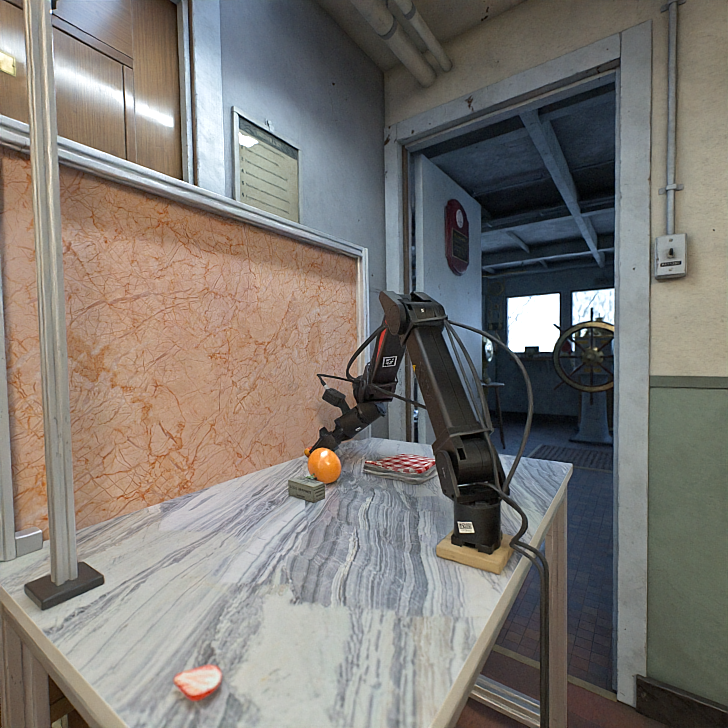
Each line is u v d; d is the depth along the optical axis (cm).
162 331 72.3
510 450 425.0
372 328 155.7
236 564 50.6
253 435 89.7
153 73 89.6
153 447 71.1
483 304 634.7
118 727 29.7
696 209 106.8
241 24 104.1
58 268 44.4
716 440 106.4
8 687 50.9
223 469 83.2
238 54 103.4
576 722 114.9
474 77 140.1
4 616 50.3
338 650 35.7
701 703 108.6
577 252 461.2
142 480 69.5
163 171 91.7
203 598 43.7
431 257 175.9
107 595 44.5
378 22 120.6
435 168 178.7
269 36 111.9
